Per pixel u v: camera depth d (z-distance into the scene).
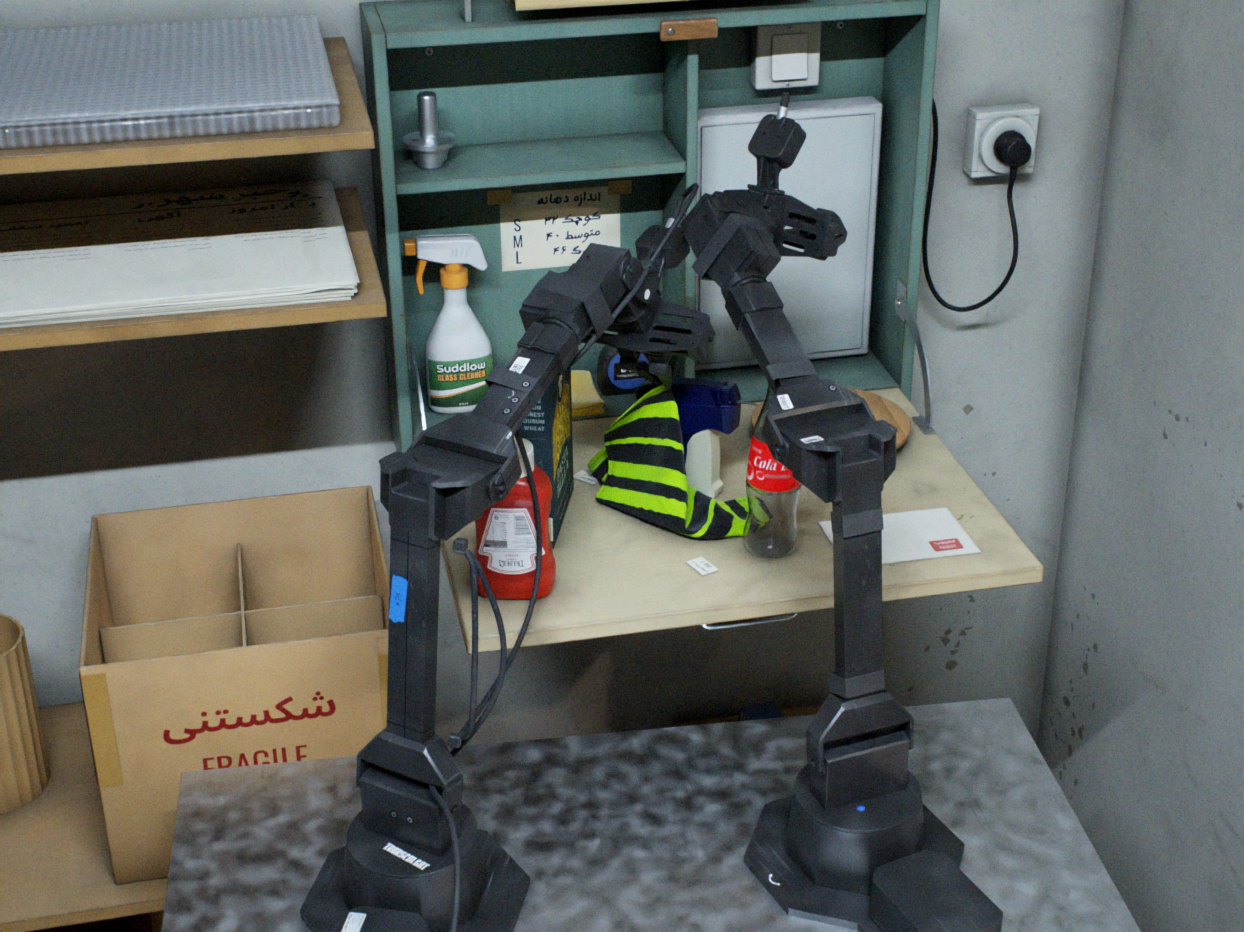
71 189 2.136
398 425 2.220
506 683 2.580
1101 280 2.457
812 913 1.749
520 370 1.735
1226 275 2.142
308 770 1.961
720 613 1.880
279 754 2.076
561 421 1.983
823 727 1.739
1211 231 2.165
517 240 2.270
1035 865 1.822
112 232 2.031
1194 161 2.186
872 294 2.403
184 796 1.924
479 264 2.199
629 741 2.002
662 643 2.607
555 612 1.869
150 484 2.326
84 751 2.331
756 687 2.678
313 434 2.343
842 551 1.684
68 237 2.018
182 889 1.798
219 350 2.264
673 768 1.960
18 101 1.903
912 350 2.315
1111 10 2.317
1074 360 2.541
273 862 1.831
